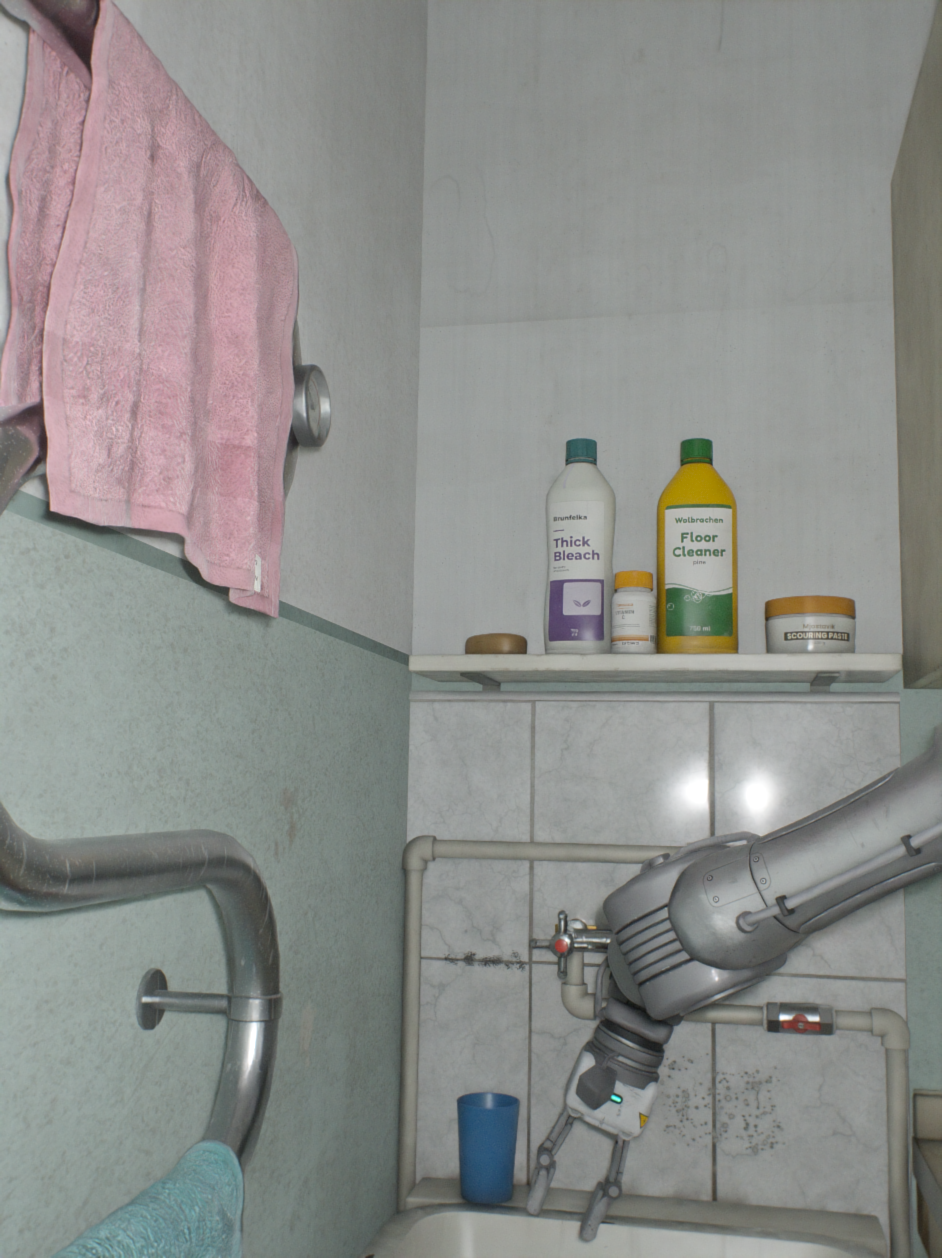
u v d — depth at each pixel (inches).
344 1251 48.10
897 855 27.12
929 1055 52.33
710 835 55.04
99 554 29.72
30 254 22.81
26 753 26.56
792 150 58.61
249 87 39.44
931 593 46.73
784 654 49.94
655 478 57.92
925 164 47.35
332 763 47.10
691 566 52.73
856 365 56.70
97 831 29.52
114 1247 23.28
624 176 60.14
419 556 59.77
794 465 56.69
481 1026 55.93
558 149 61.01
